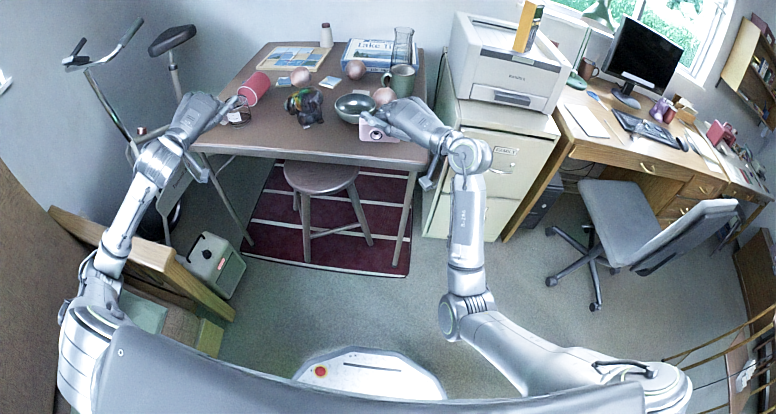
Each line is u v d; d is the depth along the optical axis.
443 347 1.068
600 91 1.071
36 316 0.384
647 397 0.121
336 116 0.859
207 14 1.163
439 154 0.585
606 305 1.144
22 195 0.414
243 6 1.144
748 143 1.057
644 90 1.167
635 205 1.007
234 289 1.148
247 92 0.847
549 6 1.064
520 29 0.792
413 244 1.388
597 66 1.158
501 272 1.295
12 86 0.393
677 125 1.016
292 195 1.536
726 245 1.302
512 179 1.017
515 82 0.845
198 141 0.775
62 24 0.572
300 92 0.764
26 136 0.529
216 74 1.453
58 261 0.540
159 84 1.407
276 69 1.049
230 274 1.095
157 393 0.098
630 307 1.116
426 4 1.107
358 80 1.004
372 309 1.173
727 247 1.287
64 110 0.736
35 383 0.258
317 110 0.778
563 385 0.217
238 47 1.322
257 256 1.291
